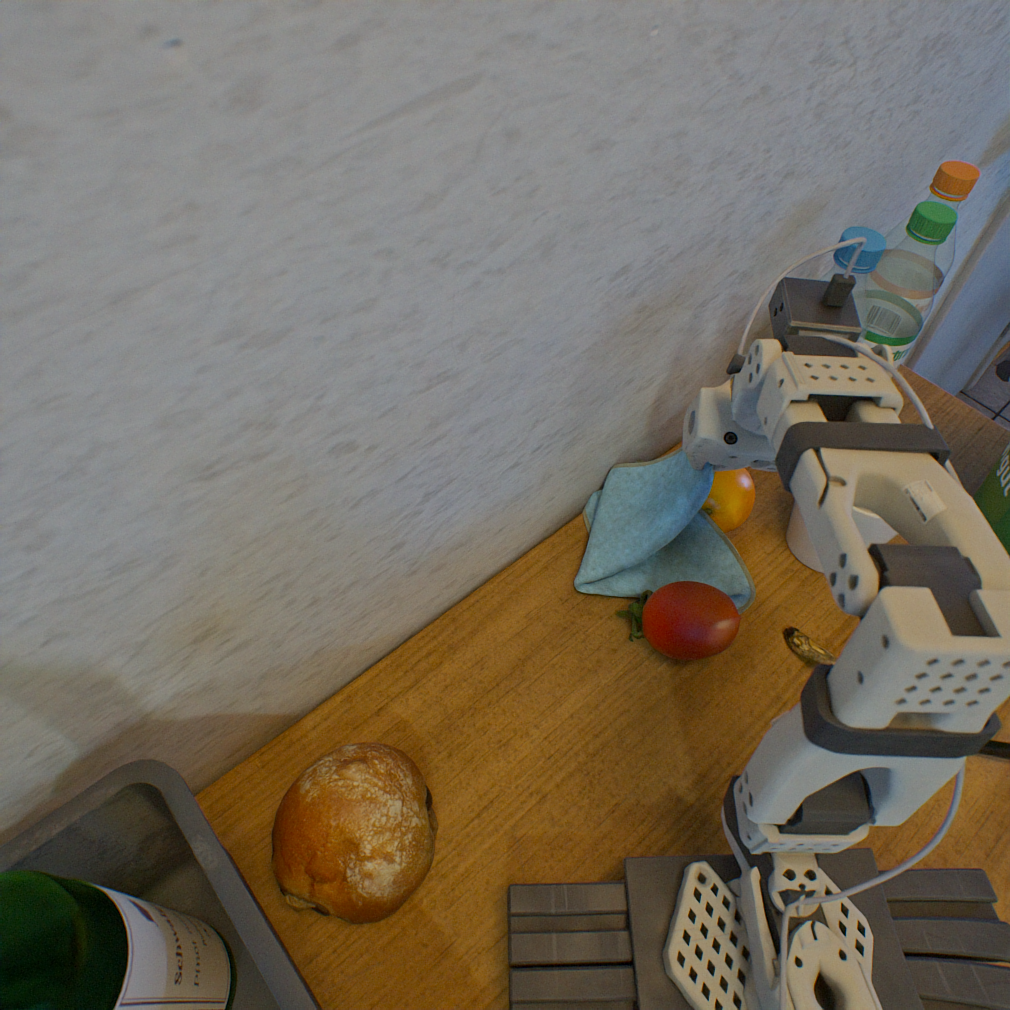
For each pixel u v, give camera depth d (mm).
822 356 315
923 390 698
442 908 417
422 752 473
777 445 308
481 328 358
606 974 363
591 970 364
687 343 538
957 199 551
